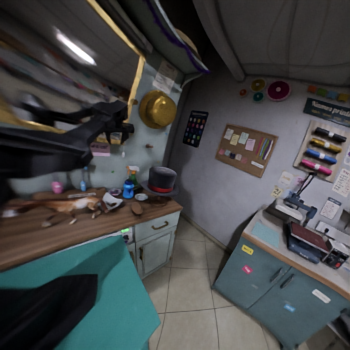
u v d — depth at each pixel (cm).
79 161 18.8
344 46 61.7
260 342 69.9
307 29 59.9
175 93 79.8
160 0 99.7
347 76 73.9
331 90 87.1
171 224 87.9
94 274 27.8
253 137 132.2
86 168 49.9
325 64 72.3
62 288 24.9
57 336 21.1
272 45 74.4
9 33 30.5
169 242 94.9
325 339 85.1
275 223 106.6
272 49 77.8
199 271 118.4
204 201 175.9
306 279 59.0
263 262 73.3
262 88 120.6
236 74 121.4
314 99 96.0
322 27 58.1
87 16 35.0
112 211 55.4
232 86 140.3
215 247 162.5
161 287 86.6
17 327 18.7
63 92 35.1
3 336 18.4
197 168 178.5
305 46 66.8
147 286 81.9
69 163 16.8
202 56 160.1
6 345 18.2
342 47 62.2
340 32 58.2
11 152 13.8
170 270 106.8
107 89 41.9
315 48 65.9
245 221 145.1
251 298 79.1
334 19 55.6
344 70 71.3
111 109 29.2
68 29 33.6
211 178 166.6
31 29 31.4
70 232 35.6
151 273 88.3
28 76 32.1
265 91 120.7
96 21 35.9
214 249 158.3
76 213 42.9
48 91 33.8
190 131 181.3
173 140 202.5
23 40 31.2
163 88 70.3
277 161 122.1
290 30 62.1
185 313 73.6
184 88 170.1
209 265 130.6
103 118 26.6
